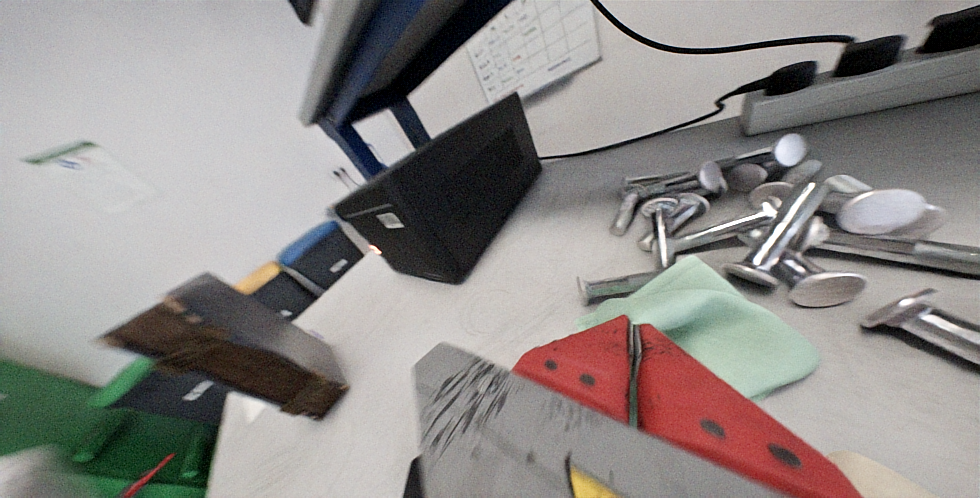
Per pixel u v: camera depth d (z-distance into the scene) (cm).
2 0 91.0
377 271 51.3
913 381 8.8
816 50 84.7
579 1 111.1
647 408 6.0
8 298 97.2
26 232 100.3
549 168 49.6
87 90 111.1
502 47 144.5
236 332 19.0
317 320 46.4
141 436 109.9
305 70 188.5
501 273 29.4
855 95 20.0
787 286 13.7
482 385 5.8
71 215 110.0
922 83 17.6
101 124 115.4
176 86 135.4
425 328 28.1
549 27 124.9
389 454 17.8
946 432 7.6
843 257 13.3
